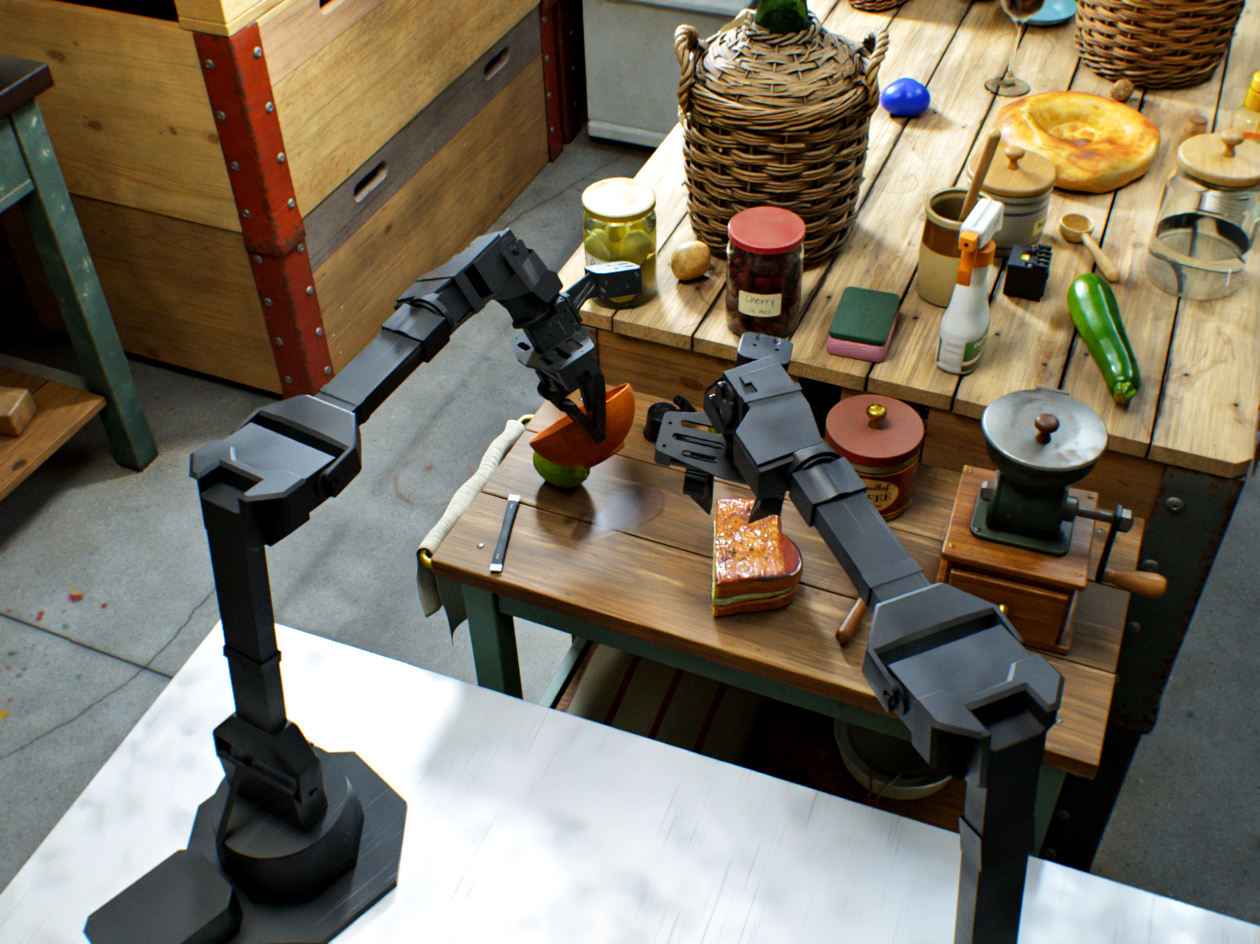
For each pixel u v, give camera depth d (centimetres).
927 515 142.3
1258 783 206.2
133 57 232.9
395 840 126.4
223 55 223.8
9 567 248.0
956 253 150.7
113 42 232.5
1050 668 85.6
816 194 153.7
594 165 352.0
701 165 157.6
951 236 149.5
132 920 116.1
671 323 155.4
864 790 161.0
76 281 236.6
